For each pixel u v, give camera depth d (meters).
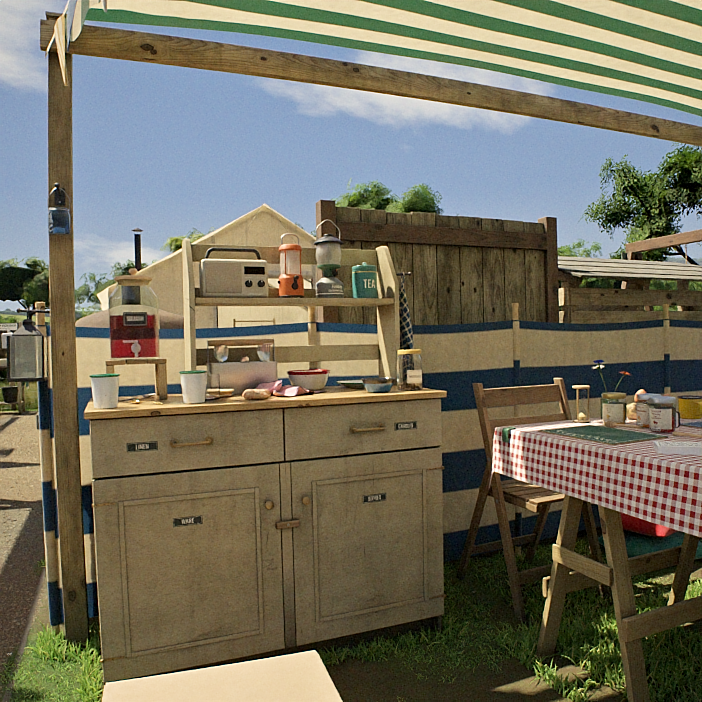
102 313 2.472
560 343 2.909
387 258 2.375
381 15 1.985
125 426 1.672
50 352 2.065
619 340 3.062
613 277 2.972
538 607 2.189
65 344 1.966
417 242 2.725
